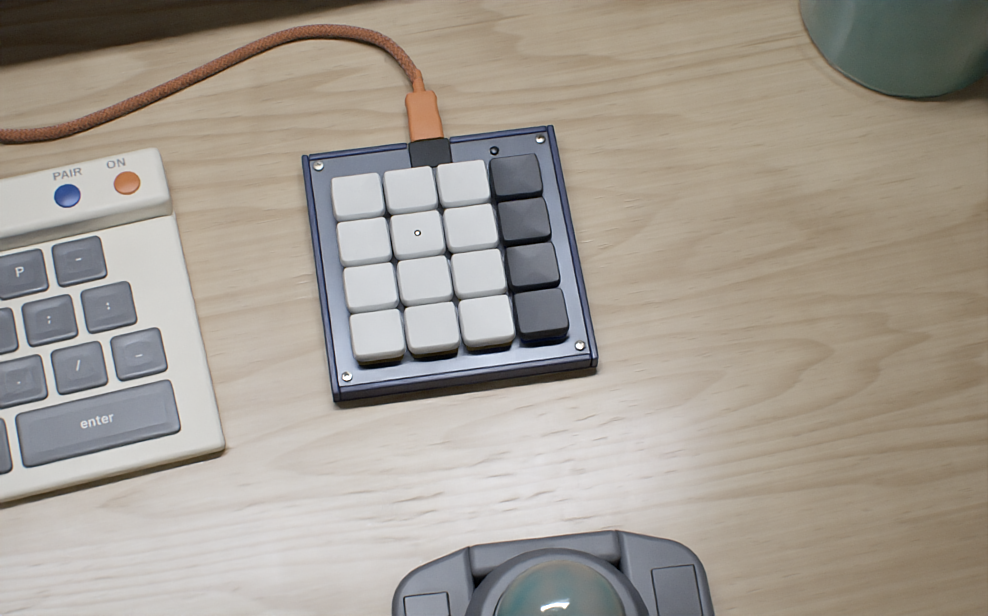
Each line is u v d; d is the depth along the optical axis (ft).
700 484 2.019
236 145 2.174
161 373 2.030
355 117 2.195
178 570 1.960
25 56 2.215
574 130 2.198
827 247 2.144
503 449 2.028
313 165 2.129
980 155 2.202
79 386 2.015
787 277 2.127
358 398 2.038
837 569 1.985
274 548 1.973
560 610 1.796
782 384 2.071
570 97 2.216
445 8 2.263
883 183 2.182
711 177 2.178
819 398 2.066
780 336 2.096
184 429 2.004
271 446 2.021
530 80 2.224
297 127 2.187
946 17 2.070
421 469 2.016
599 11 2.268
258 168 2.163
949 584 1.982
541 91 2.218
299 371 2.059
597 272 2.121
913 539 2.001
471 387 2.057
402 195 2.093
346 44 2.237
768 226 2.153
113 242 2.094
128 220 2.103
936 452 2.044
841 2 2.141
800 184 2.178
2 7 2.242
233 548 1.972
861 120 2.217
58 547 1.966
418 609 1.903
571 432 2.039
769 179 2.179
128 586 1.951
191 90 2.203
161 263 2.085
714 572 1.979
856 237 2.151
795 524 2.004
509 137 2.158
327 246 2.091
